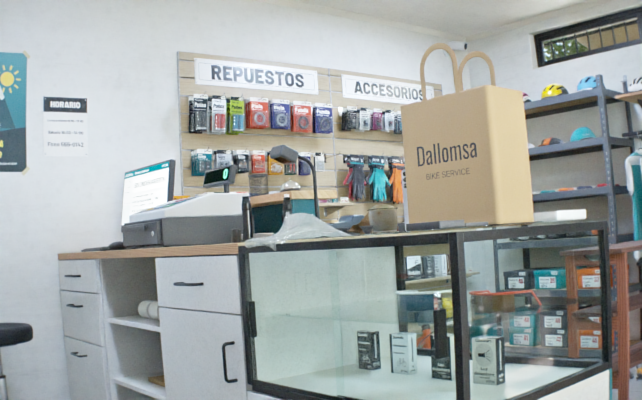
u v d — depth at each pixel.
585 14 4.495
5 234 3.175
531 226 1.520
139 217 2.668
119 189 3.567
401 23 4.898
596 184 4.492
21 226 3.229
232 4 4.078
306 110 4.183
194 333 2.202
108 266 2.915
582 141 4.150
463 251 1.370
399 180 4.588
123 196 3.516
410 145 1.784
